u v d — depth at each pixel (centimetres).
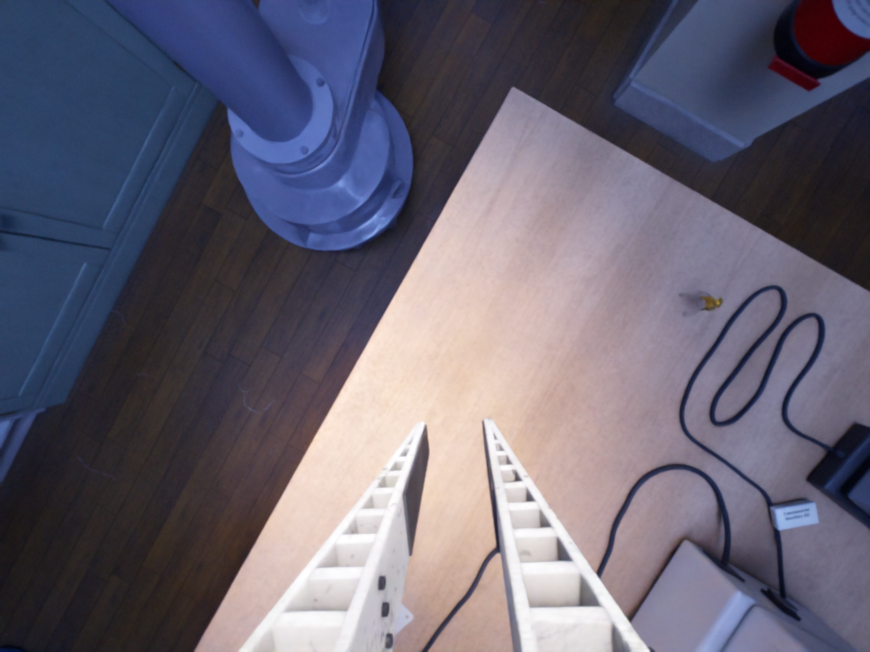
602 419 42.8
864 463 39.9
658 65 93.2
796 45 59.1
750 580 40.4
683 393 42.4
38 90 74.9
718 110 96.0
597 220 41.6
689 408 42.5
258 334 118.6
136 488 122.5
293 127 64.5
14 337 96.3
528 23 111.3
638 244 41.6
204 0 39.0
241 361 119.3
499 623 44.5
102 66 82.8
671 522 43.2
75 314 108.3
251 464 121.0
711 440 42.6
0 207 78.9
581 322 42.3
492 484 10.6
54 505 123.6
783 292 41.1
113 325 119.8
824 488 40.4
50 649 126.4
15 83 71.3
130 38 84.4
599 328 42.3
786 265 41.3
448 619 44.0
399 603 9.1
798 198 111.9
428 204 115.0
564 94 112.1
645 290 41.9
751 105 89.9
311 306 117.7
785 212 112.2
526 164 41.5
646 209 41.4
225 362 119.4
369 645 6.7
